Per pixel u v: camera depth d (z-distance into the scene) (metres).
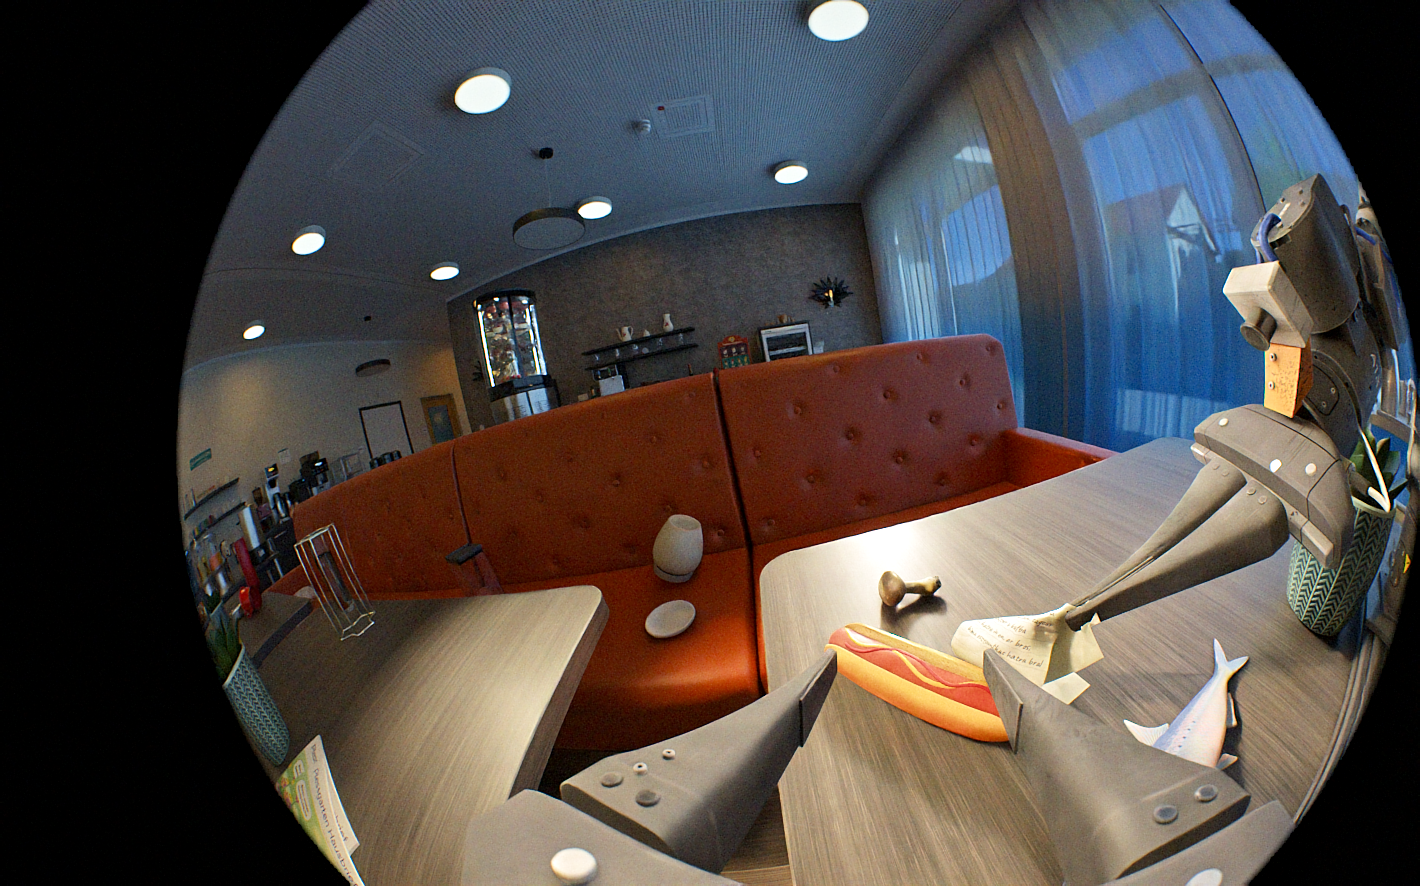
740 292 4.284
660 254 3.975
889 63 1.586
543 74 1.026
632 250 3.892
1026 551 0.317
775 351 3.991
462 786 0.107
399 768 0.088
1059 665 0.148
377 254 1.596
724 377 1.041
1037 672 0.140
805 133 2.517
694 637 0.663
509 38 0.605
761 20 1.123
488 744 0.153
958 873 0.080
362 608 0.294
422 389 4.399
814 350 4.286
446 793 0.094
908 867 0.090
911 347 1.114
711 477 1.032
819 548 0.411
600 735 0.523
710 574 0.902
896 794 0.133
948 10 0.970
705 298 4.229
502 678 0.226
